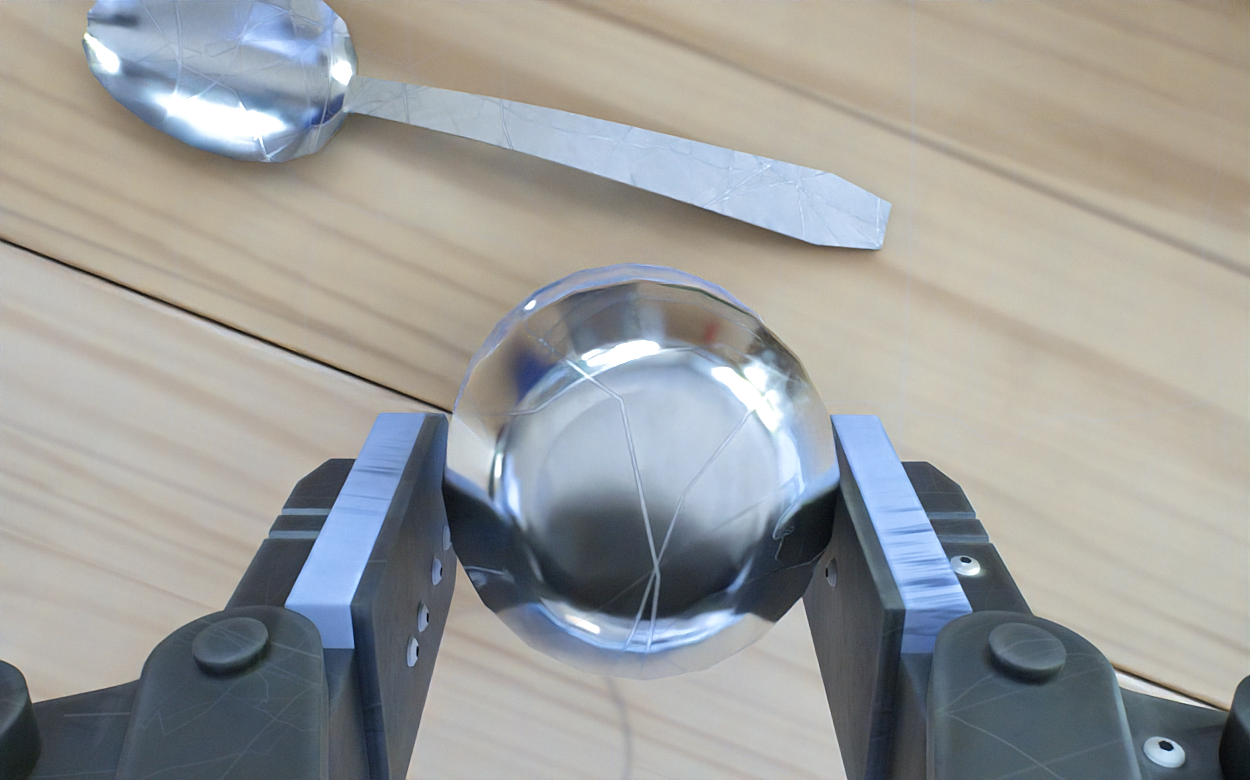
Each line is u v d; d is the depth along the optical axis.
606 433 0.088
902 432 0.185
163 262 0.180
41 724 0.075
